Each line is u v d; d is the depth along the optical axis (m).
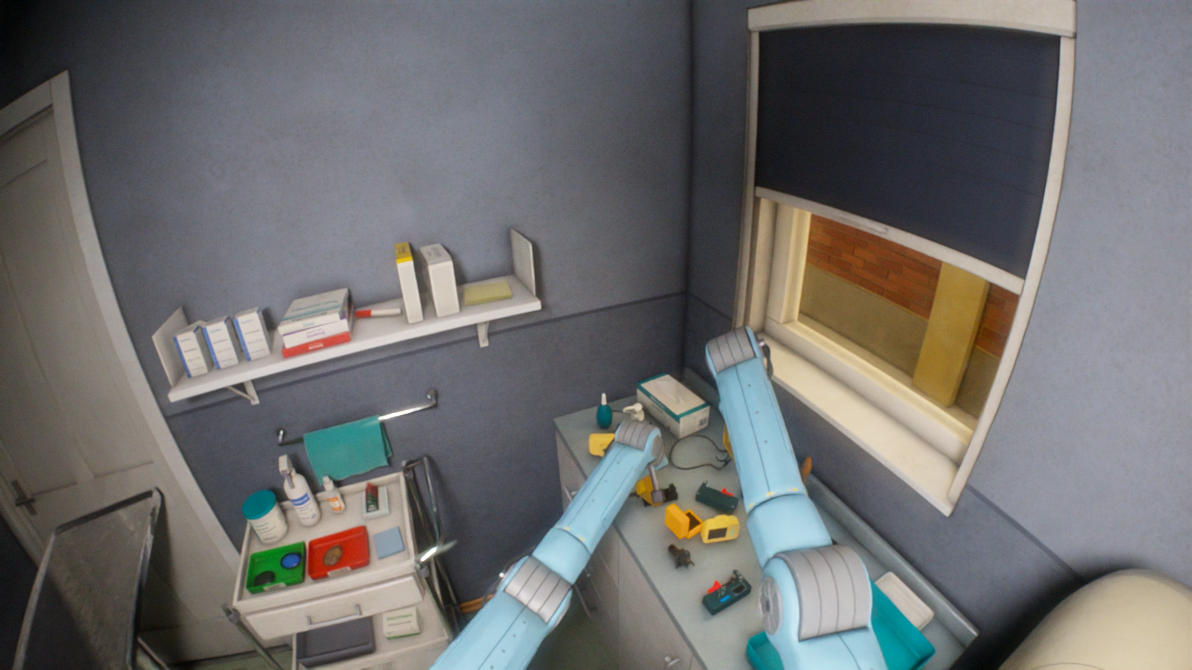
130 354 0.907
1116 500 0.439
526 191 1.223
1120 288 0.407
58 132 0.593
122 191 0.759
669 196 1.399
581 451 1.376
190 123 0.786
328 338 0.967
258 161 0.905
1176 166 0.274
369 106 0.967
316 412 1.234
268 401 1.157
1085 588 0.363
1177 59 0.213
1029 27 0.418
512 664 0.511
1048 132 0.472
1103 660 0.240
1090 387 0.479
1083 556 0.494
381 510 1.210
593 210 1.324
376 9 0.867
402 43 0.930
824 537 0.460
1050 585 0.556
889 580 0.901
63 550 0.820
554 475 1.697
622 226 1.382
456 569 1.711
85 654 0.590
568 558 0.710
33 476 0.882
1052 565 0.554
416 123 1.032
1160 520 0.357
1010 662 0.398
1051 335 0.536
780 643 0.395
